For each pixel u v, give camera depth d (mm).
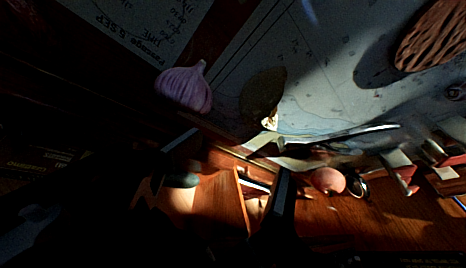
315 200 635
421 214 419
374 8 127
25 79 159
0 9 116
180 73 128
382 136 295
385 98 212
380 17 132
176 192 436
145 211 63
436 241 385
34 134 238
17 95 150
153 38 137
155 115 216
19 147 225
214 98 197
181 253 53
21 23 106
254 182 458
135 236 55
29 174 228
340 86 191
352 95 204
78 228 282
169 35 135
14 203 56
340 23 134
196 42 141
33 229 56
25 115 194
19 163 218
